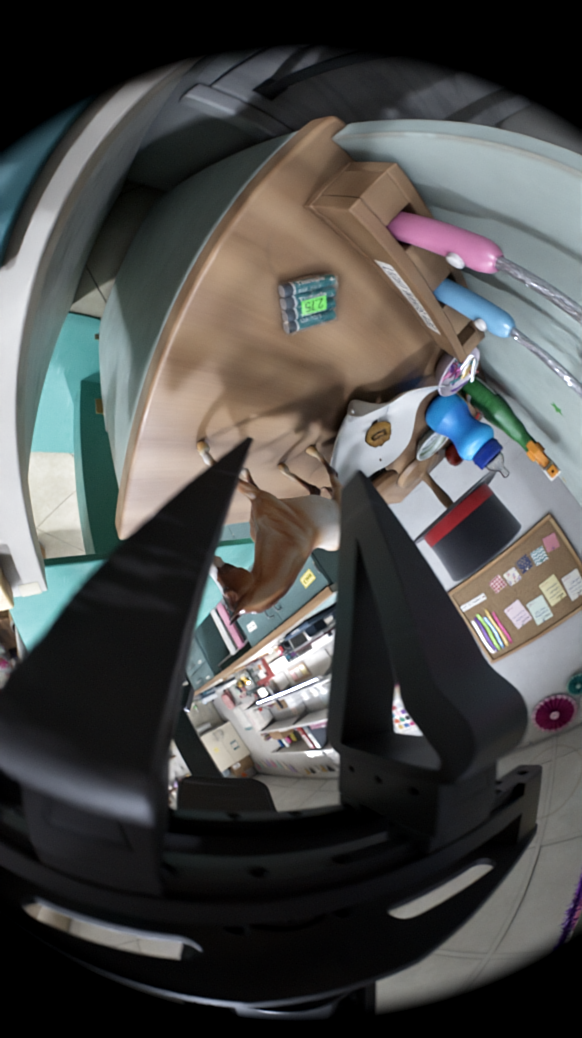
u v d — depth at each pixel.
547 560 1.058
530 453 0.359
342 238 0.127
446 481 1.387
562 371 0.118
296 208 0.096
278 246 0.119
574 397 0.173
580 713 0.867
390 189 0.070
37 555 0.137
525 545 1.133
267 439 0.285
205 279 0.119
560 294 0.060
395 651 0.052
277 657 2.551
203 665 2.286
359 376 0.274
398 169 0.056
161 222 0.208
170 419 0.196
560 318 0.100
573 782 0.543
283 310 0.162
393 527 0.065
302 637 1.722
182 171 0.184
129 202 0.277
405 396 0.333
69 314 0.458
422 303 0.171
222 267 0.117
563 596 1.001
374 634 0.071
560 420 0.254
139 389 0.206
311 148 0.054
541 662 1.081
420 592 0.055
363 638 0.070
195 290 0.123
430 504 1.467
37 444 0.698
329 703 0.073
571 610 0.969
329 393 0.275
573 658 0.949
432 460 0.596
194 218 0.137
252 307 0.153
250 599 0.190
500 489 1.198
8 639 0.958
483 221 0.070
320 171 0.072
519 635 1.170
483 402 0.377
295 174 0.072
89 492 0.481
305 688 1.977
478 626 1.331
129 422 0.230
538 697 1.074
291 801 2.141
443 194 0.066
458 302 0.150
